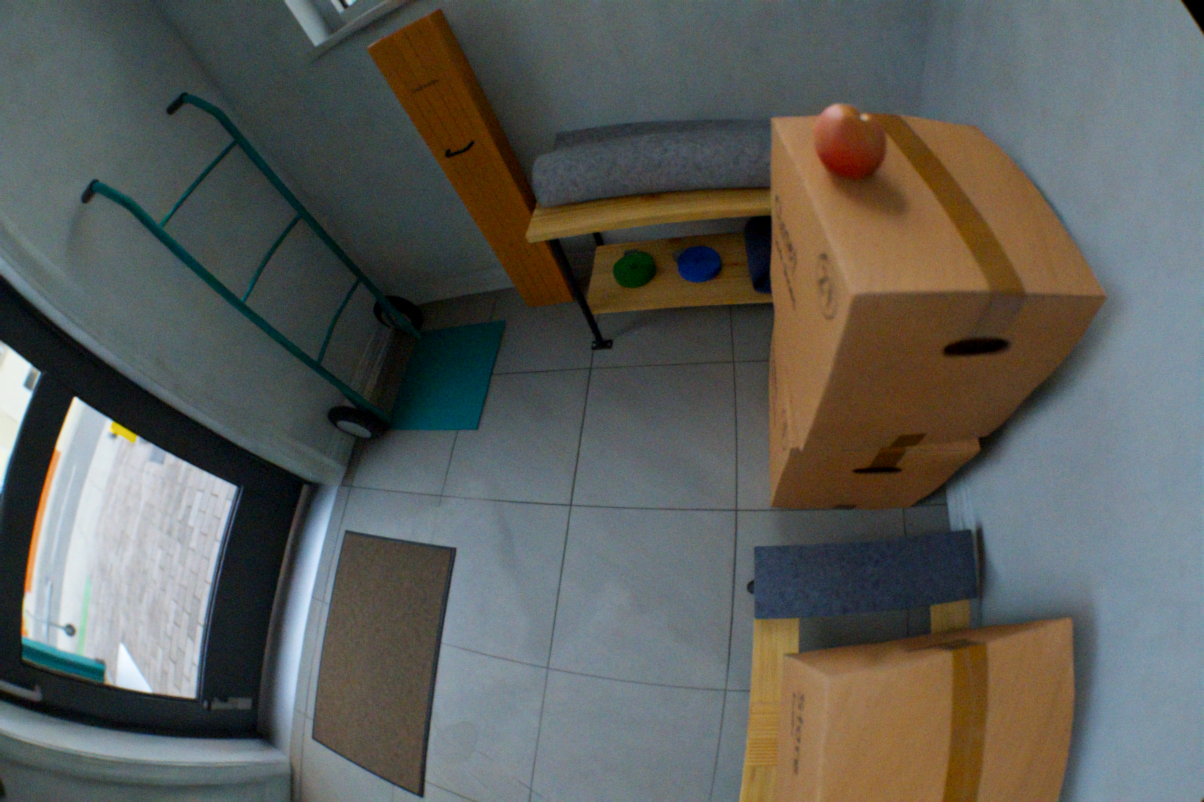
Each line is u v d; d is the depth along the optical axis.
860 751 0.287
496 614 0.985
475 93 0.775
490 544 1.077
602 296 1.159
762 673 0.655
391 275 1.517
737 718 0.727
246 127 0.855
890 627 0.707
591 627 0.910
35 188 0.279
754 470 0.965
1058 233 0.256
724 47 0.686
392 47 0.634
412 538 1.154
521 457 1.169
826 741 0.307
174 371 0.761
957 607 0.575
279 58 0.686
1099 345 0.295
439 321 1.550
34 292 0.360
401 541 1.155
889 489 0.700
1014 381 0.362
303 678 1.034
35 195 0.286
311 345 1.232
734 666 0.782
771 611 0.678
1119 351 0.254
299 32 0.632
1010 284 0.258
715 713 0.744
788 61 0.678
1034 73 0.254
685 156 0.732
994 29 0.286
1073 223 0.302
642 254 1.155
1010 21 0.237
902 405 0.447
